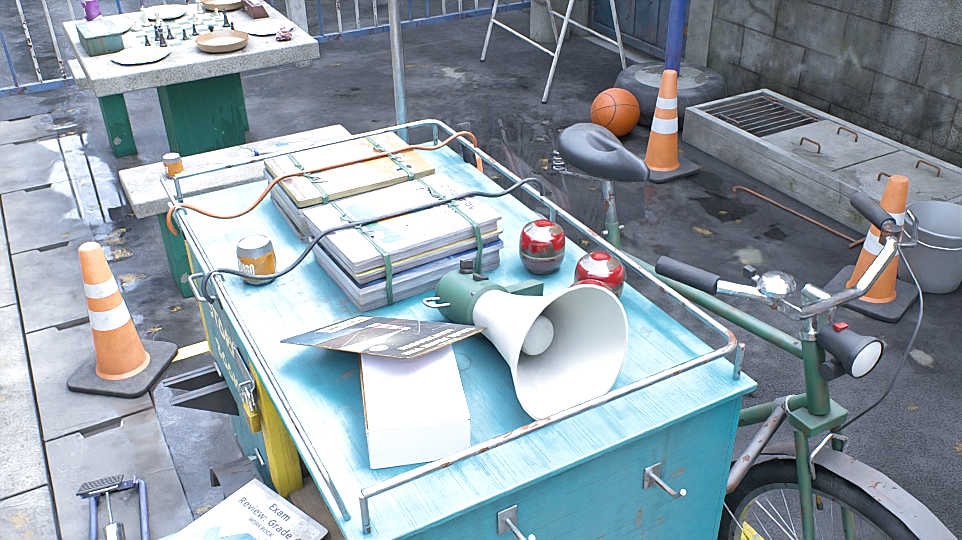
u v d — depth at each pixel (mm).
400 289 1436
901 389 2669
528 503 1146
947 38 3530
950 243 2974
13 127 4616
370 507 1067
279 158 1728
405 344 1198
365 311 1427
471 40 5769
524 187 1667
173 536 1468
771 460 1634
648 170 1736
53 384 2766
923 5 3584
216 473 1706
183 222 1534
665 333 1361
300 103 4839
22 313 3113
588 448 1147
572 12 5791
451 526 1091
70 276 3321
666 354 1316
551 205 1596
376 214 1499
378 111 4715
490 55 5494
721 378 1265
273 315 1424
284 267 1552
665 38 5128
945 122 3637
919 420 2549
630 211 3685
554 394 1225
